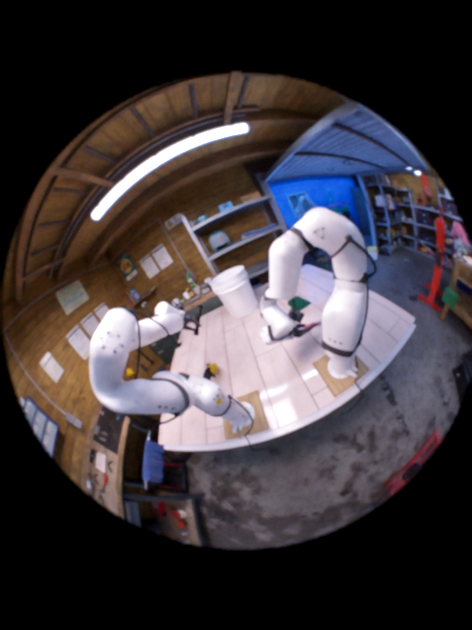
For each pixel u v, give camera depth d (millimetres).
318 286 1020
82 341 739
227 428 464
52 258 298
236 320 1163
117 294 1495
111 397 159
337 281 264
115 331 198
